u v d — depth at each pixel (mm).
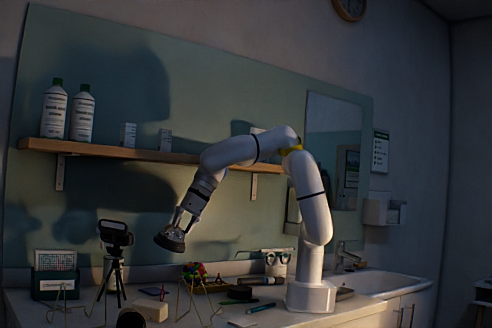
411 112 2493
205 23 1581
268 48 1776
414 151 2519
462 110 2776
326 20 2003
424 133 2598
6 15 1138
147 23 1435
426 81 2617
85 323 965
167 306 1085
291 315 1189
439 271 2797
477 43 2689
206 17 1583
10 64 1158
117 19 1366
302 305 1229
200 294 1350
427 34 2642
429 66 2647
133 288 1343
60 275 1117
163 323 1038
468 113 2738
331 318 1200
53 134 1114
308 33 1926
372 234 2258
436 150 2705
